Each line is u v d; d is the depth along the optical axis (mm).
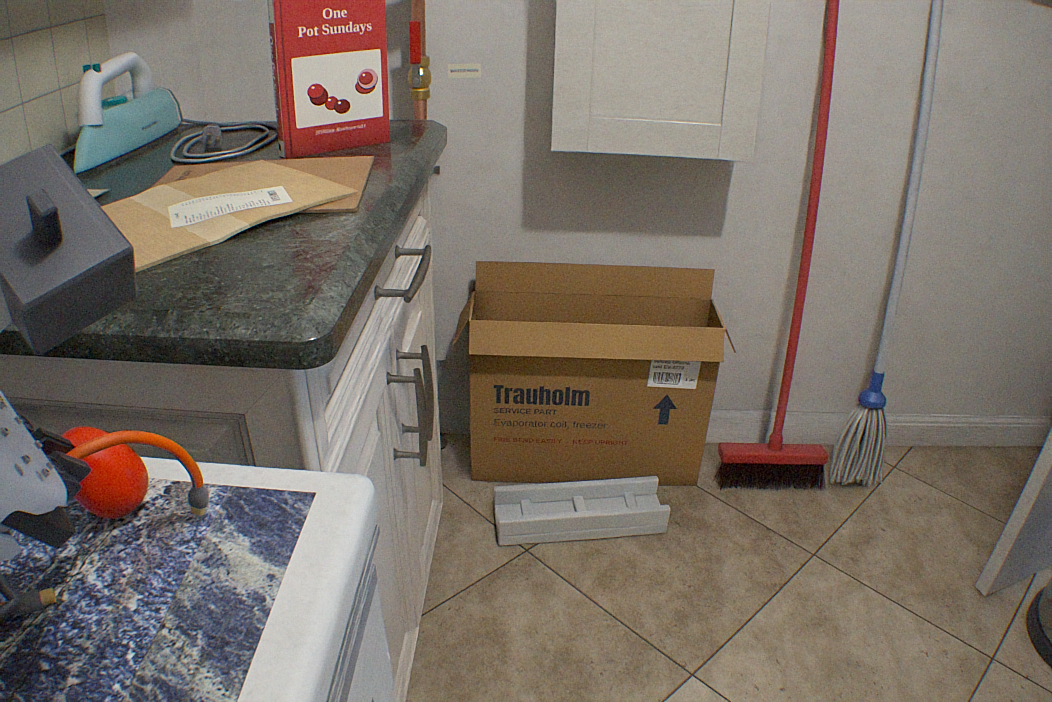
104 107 998
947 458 1896
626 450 1751
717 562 1579
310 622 398
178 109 1146
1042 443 1931
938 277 1706
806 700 1258
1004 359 1812
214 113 1578
